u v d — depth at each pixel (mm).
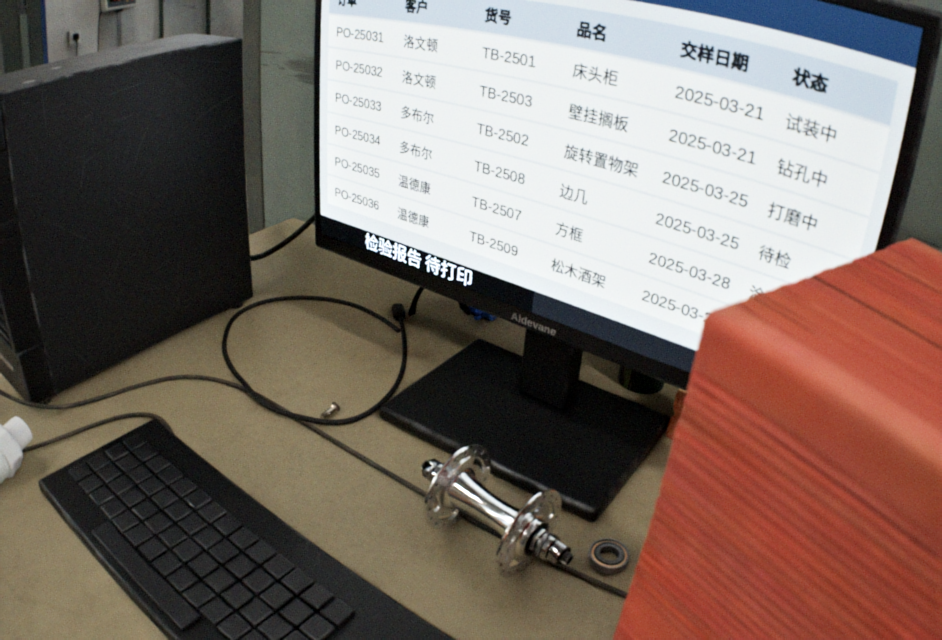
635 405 674
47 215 565
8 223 532
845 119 401
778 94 422
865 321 240
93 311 640
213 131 698
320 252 956
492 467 592
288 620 431
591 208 532
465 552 520
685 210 489
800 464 214
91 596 438
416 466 602
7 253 540
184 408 642
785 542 223
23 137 520
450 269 632
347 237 692
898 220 403
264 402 650
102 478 522
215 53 665
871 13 366
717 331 235
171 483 530
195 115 672
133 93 602
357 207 671
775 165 440
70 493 506
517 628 460
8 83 517
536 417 649
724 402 238
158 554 463
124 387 660
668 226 501
